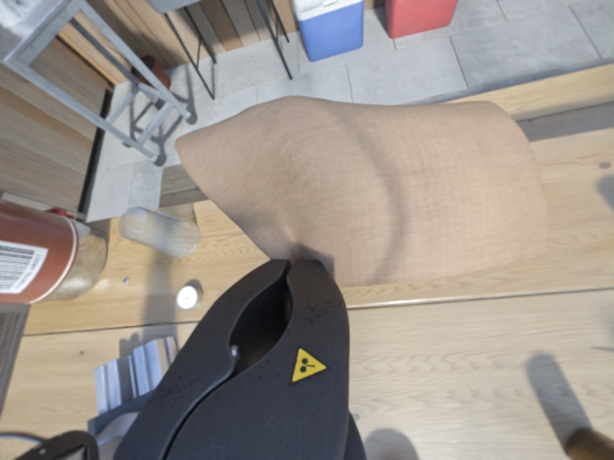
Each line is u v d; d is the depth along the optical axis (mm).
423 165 126
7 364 1137
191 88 1721
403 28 1401
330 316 99
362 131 118
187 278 422
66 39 1589
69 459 226
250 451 62
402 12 1321
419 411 300
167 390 76
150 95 1612
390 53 1434
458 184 130
